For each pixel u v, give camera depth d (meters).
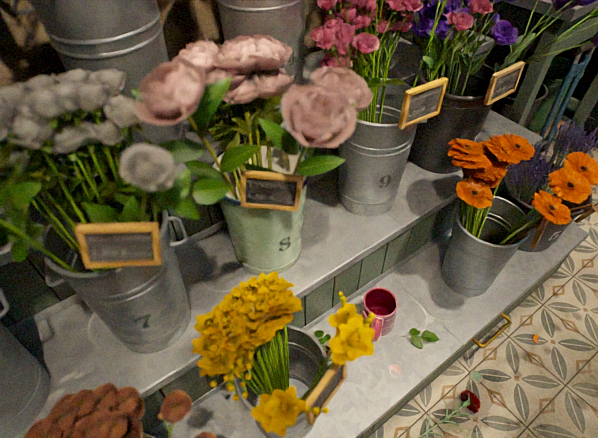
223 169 0.706
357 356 0.627
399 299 1.218
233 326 0.724
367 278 1.200
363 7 0.854
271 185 0.733
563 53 1.964
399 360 1.092
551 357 1.317
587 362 1.306
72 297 0.940
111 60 0.702
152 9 0.715
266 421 0.623
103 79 0.627
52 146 0.622
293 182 0.728
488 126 1.415
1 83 0.877
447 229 1.364
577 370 1.288
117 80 0.638
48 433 0.647
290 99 0.574
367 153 0.966
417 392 1.216
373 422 0.989
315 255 1.044
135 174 0.489
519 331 1.381
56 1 0.628
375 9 0.896
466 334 1.140
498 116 1.456
